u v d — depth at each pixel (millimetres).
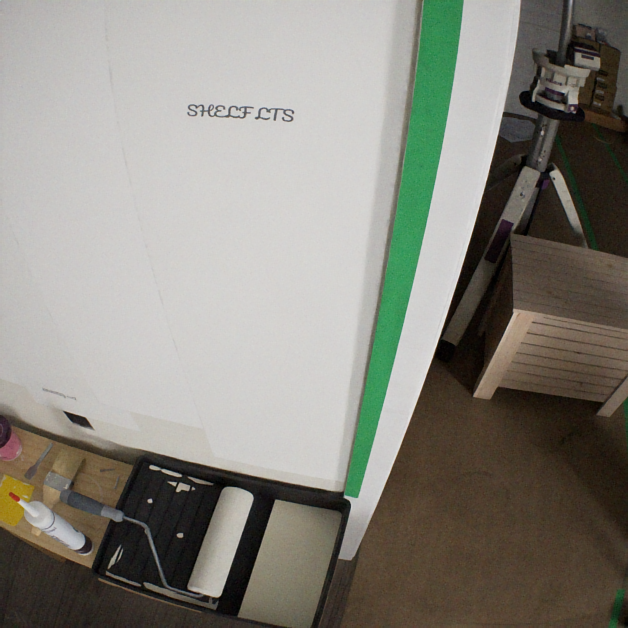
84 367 736
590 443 1543
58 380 799
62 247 531
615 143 3306
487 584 1211
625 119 3506
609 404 1563
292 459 824
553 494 1415
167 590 763
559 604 1125
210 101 364
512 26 260
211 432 808
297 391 654
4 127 408
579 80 1238
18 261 568
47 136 412
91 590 1147
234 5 296
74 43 329
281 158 395
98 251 524
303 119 364
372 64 318
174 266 518
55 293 602
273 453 821
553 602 1134
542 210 2515
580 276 1436
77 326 650
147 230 486
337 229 441
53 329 672
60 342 695
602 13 2904
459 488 1446
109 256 527
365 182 398
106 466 976
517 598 1164
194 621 1119
